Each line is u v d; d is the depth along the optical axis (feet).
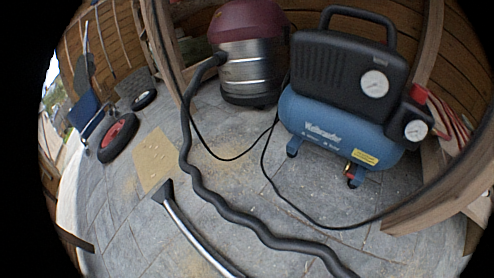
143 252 0.652
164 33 1.002
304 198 1.062
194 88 1.176
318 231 0.872
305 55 0.683
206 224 0.937
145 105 2.388
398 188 0.968
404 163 1.134
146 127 1.880
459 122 0.525
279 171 1.247
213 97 2.230
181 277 0.590
